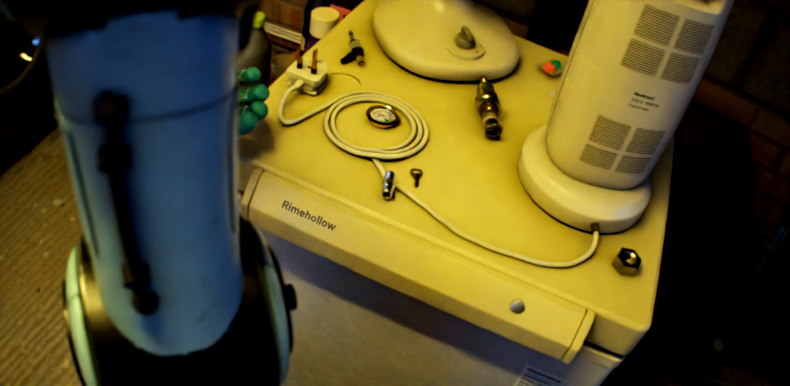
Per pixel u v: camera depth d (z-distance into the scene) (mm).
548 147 789
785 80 1228
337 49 983
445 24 978
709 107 1361
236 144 257
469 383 886
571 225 777
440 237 742
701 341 1431
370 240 746
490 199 798
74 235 1692
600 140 712
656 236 796
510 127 909
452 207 779
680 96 659
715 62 1290
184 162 231
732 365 1692
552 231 775
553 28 1424
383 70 960
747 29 1207
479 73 955
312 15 1141
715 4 583
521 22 1340
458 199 790
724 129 1274
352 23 1045
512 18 1343
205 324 293
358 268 763
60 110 215
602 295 713
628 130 694
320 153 812
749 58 1243
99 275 271
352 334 927
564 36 1424
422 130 864
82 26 213
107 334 286
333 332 945
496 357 824
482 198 797
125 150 214
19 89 1674
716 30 603
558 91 758
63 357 1423
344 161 808
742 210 1087
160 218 244
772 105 1279
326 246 763
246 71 732
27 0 161
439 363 884
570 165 757
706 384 1635
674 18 592
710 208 1075
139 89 201
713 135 1248
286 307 342
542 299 705
